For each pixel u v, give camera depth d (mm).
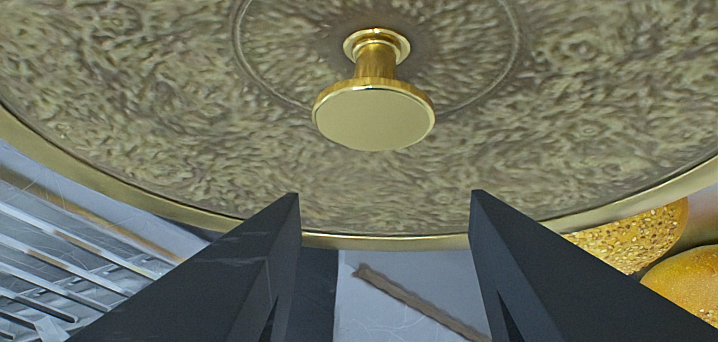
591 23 181
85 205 315
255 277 104
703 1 175
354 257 372
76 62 199
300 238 133
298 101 209
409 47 189
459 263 373
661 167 227
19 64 201
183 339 91
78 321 399
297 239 131
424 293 401
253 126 218
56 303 414
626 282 100
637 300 96
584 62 192
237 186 243
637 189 236
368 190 242
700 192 317
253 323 103
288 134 220
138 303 98
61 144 228
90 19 187
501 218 119
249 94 207
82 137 225
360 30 185
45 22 188
